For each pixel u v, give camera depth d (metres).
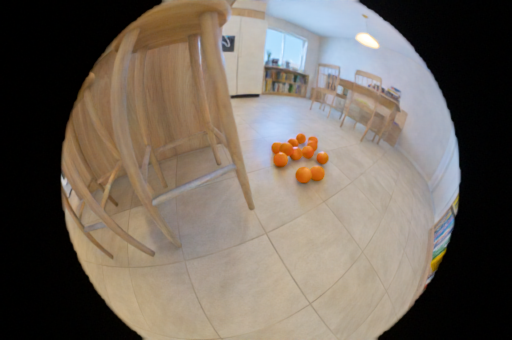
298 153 0.671
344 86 1.818
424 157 0.852
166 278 0.230
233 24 0.867
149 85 0.327
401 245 0.285
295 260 0.338
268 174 0.618
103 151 0.312
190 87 0.466
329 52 1.975
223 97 0.202
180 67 0.360
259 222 0.436
